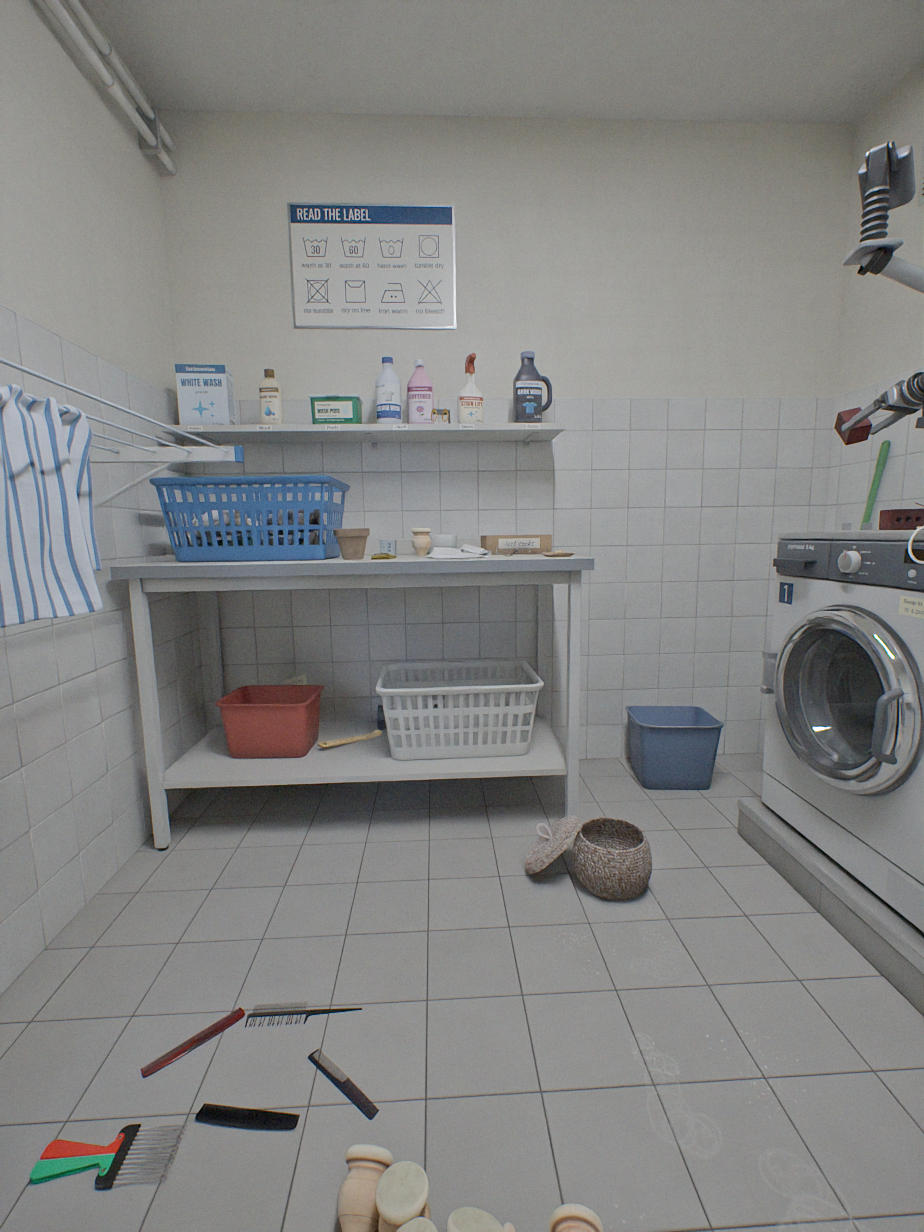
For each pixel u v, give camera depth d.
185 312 2.042
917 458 1.823
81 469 0.945
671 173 2.057
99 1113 0.932
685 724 2.235
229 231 2.012
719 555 2.260
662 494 2.214
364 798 2.034
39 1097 0.961
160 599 1.899
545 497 2.193
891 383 1.919
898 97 1.874
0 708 1.192
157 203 1.947
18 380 1.262
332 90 1.874
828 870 1.372
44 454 0.842
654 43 1.712
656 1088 0.961
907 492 1.864
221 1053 1.037
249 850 1.707
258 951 1.291
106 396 1.604
